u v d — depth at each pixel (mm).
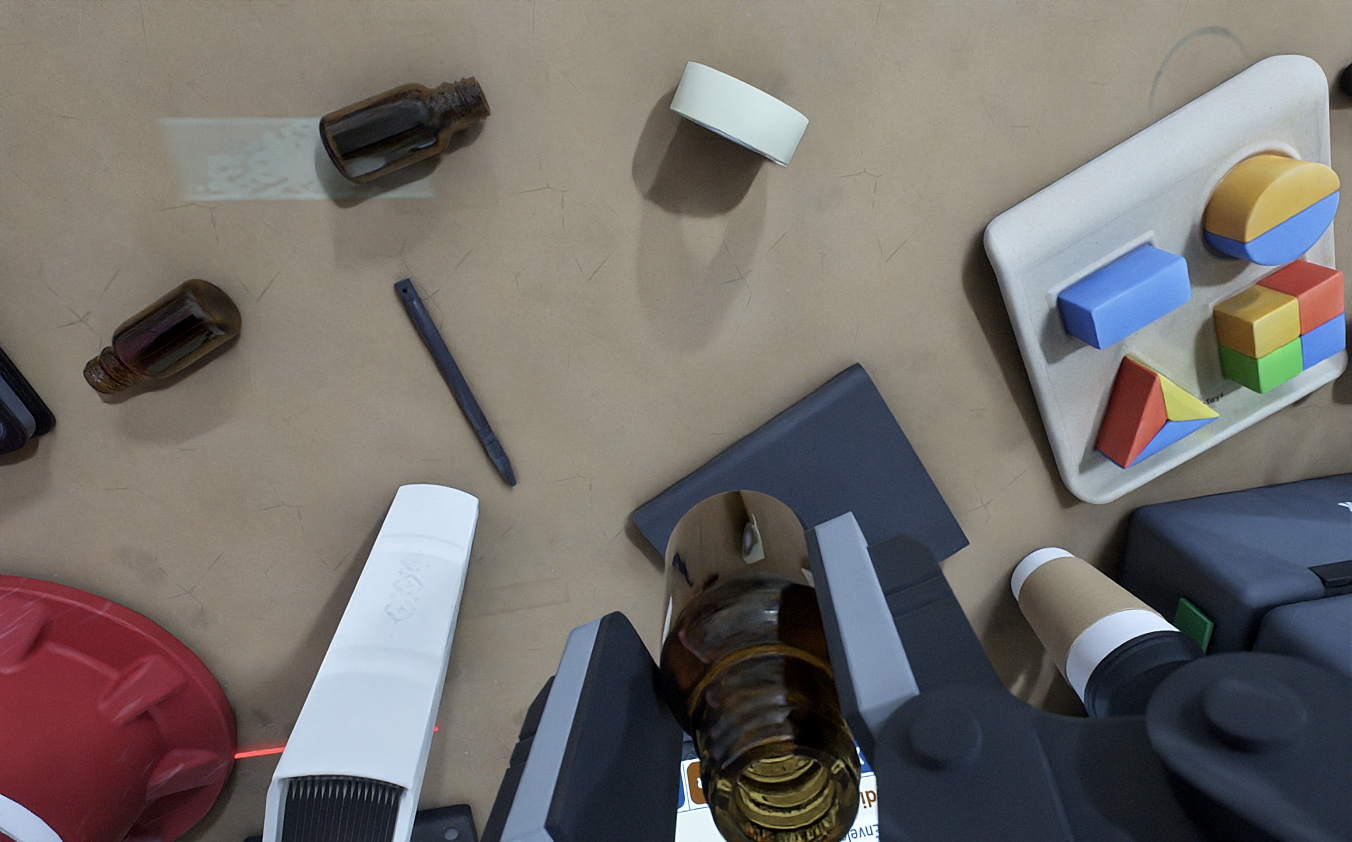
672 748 99
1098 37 336
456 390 351
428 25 295
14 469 342
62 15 276
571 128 318
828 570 84
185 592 381
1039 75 339
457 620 414
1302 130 349
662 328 361
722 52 315
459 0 293
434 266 333
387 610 289
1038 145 352
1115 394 398
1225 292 384
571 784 73
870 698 63
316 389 348
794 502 395
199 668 392
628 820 80
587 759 78
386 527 341
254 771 436
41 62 281
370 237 324
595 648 93
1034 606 428
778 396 386
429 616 294
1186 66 347
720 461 383
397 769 227
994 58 333
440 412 362
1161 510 437
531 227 333
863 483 397
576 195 330
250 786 440
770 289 362
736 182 338
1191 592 404
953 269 372
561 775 74
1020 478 432
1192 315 388
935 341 387
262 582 386
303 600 394
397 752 232
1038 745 51
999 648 488
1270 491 446
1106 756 53
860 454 389
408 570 314
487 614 415
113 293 318
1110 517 455
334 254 325
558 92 312
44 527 356
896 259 365
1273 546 399
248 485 363
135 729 379
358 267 328
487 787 470
